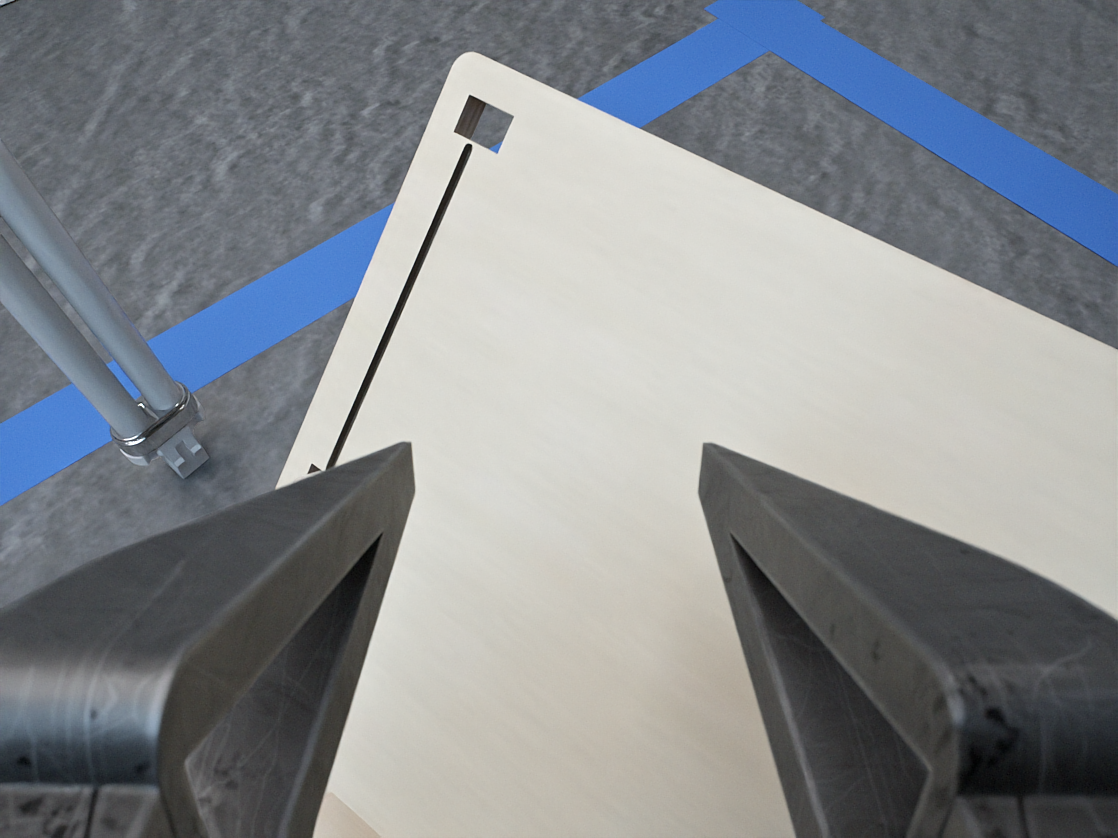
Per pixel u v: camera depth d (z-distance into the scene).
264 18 0.506
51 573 0.332
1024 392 0.182
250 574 0.089
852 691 0.112
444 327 0.240
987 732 0.069
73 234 0.424
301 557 0.098
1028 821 0.069
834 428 0.198
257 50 0.491
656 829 0.221
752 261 0.204
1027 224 0.400
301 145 0.449
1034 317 0.180
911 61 0.461
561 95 0.222
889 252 0.191
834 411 0.198
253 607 0.086
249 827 0.100
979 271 0.387
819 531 0.102
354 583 0.124
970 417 0.186
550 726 0.232
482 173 0.233
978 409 0.185
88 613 0.079
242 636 0.084
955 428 0.187
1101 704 0.070
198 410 0.335
